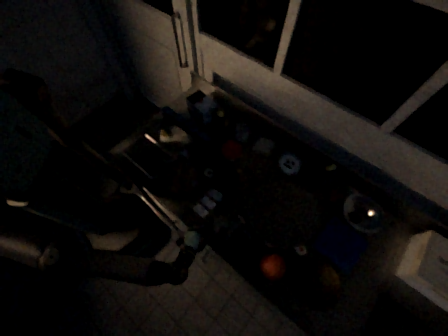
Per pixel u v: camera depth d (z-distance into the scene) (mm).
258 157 1140
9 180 704
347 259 910
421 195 1012
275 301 846
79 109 2188
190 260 714
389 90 1337
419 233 966
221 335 1533
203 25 1206
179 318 1577
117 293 1648
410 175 979
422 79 2716
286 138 1131
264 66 1087
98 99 2285
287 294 857
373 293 859
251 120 1221
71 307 1606
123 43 1834
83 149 1163
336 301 844
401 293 860
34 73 1728
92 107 2285
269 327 1555
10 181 708
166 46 1470
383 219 910
